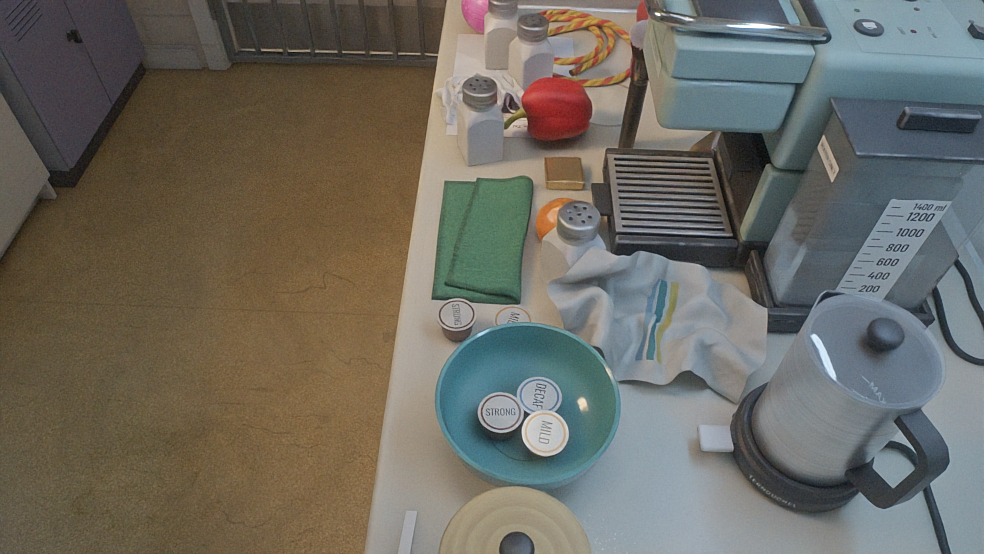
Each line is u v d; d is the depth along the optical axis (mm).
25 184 1876
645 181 750
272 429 1570
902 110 541
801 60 538
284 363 1684
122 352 1696
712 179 754
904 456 591
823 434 488
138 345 1710
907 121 519
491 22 902
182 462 1514
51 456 1516
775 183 626
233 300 1806
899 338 449
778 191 634
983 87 539
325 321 1767
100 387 1631
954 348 659
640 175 756
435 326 672
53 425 1565
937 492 570
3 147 1783
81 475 1489
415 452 587
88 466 1503
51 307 1781
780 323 654
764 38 544
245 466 1512
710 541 542
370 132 2258
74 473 1492
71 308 1780
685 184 748
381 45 2490
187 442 1545
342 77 2455
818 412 478
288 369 1673
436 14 2390
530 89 802
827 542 542
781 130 596
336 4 2372
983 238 731
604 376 577
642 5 972
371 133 2255
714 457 589
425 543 538
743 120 584
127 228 1966
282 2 2373
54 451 1524
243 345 1716
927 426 446
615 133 868
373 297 1820
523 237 729
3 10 1688
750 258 696
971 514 558
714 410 618
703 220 715
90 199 2041
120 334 1730
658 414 614
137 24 2360
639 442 597
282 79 2443
